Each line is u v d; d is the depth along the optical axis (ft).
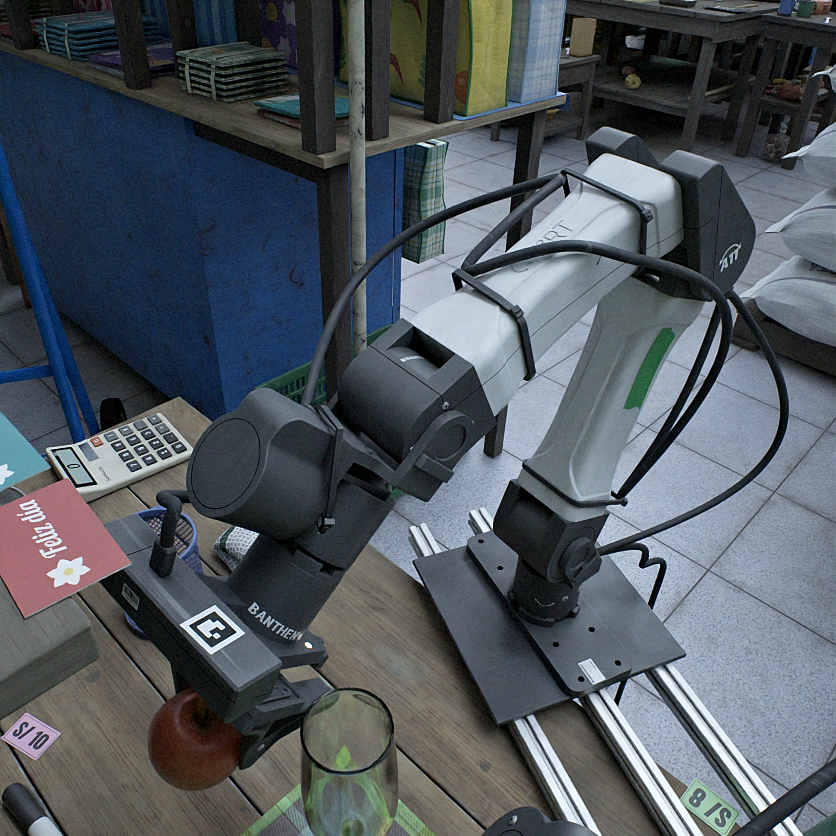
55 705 2.108
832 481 6.740
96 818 1.856
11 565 1.001
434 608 2.441
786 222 7.934
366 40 3.772
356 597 2.468
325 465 1.304
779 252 10.942
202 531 2.688
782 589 5.684
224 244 5.379
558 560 1.999
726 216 1.572
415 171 6.441
